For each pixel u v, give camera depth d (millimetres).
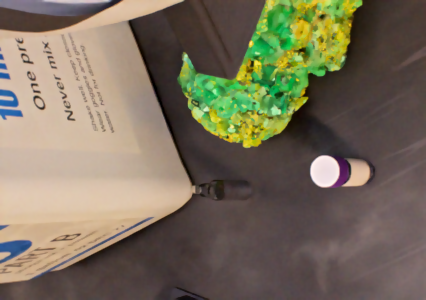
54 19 74
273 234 479
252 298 484
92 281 532
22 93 402
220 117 448
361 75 458
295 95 448
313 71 446
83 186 413
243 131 448
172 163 485
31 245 430
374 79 455
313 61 432
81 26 82
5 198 371
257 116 442
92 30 471
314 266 468
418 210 443
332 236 463
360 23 459
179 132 507
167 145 489
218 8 100
